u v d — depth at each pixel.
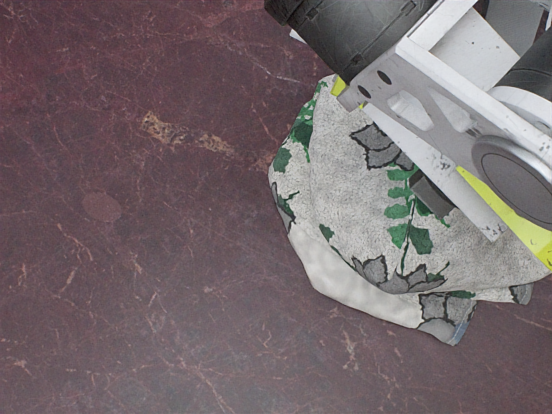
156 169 0.703
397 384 0.657
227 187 0.698
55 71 0.726
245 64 0.723
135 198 0.697
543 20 0.726
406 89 0.301
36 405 0.659
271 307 0.673
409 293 0.660
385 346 0.664
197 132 0.710
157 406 0.657
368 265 0.603
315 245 0.649
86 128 0.713
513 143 0.271
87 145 0.709
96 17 0.737
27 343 0.671
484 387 0.655
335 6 0.347
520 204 0.295
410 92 0.301
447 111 0.294
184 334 0.670
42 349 0.670
